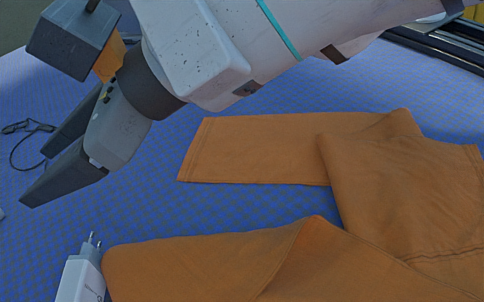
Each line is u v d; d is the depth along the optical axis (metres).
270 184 0.374
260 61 0.195
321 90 0.505
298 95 0.503
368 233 0.291
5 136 0.555
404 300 0.233
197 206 0.365
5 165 0.482
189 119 0.496
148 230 0.347
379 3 0.179
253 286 0.259
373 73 0.524
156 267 0.283
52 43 0.184
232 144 0.433
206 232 0.336
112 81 0.248
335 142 0.381
